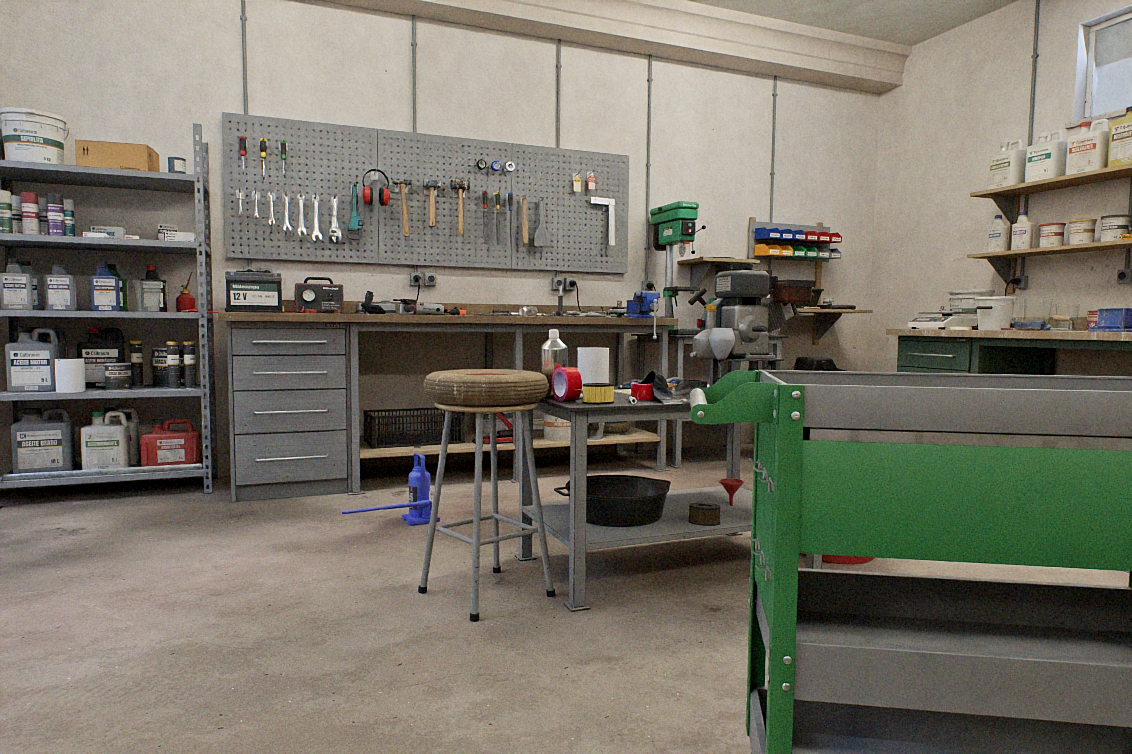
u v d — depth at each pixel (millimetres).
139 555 2670
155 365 3680
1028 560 1010
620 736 1529
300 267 4093
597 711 1627
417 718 1591
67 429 3469
